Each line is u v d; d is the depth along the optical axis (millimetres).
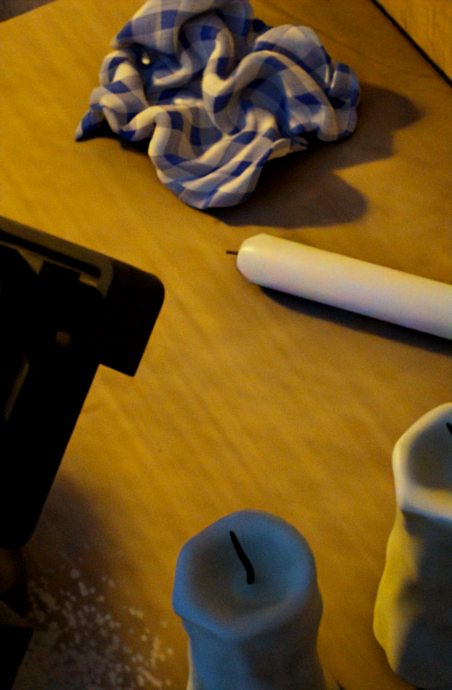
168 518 706
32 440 345
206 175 800
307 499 707
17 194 815
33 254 365
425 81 843
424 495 574
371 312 748
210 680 583
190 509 708
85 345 346
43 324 346
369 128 827
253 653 559
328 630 672
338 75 820
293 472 715
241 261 763
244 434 728
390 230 789
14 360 341
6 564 637
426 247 782
